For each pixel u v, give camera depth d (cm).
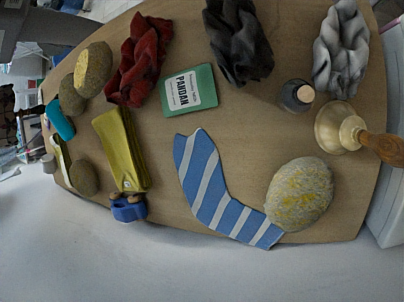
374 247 19.2
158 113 28.4
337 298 13.7
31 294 10.4
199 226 32.9
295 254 25.6
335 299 13.7
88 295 16.5
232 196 28.3
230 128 25.1
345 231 22.7
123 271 23.7
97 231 34.3
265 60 17.4
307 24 16.5
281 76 20.4
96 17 119.5
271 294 18.6
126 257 27.4
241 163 26.1
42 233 28.2
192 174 29.1
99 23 52.0
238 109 23.9
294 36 17.9
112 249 29.0
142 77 23.0
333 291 15.3
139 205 33.0
